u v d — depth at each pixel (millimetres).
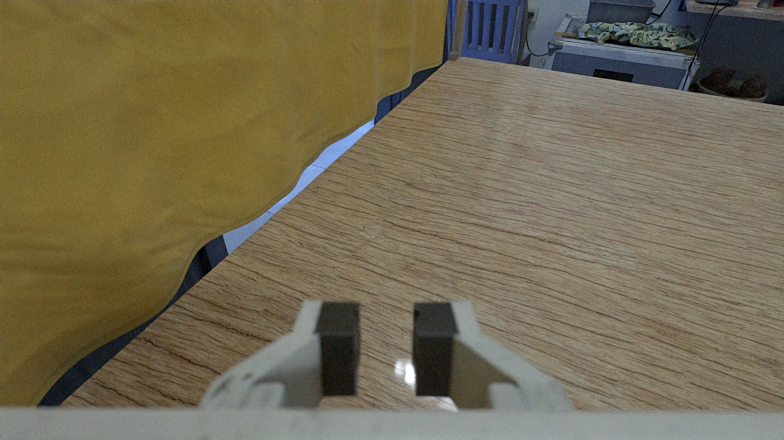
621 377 370
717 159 666
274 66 489
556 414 63
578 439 58
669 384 366
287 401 89
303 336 95
